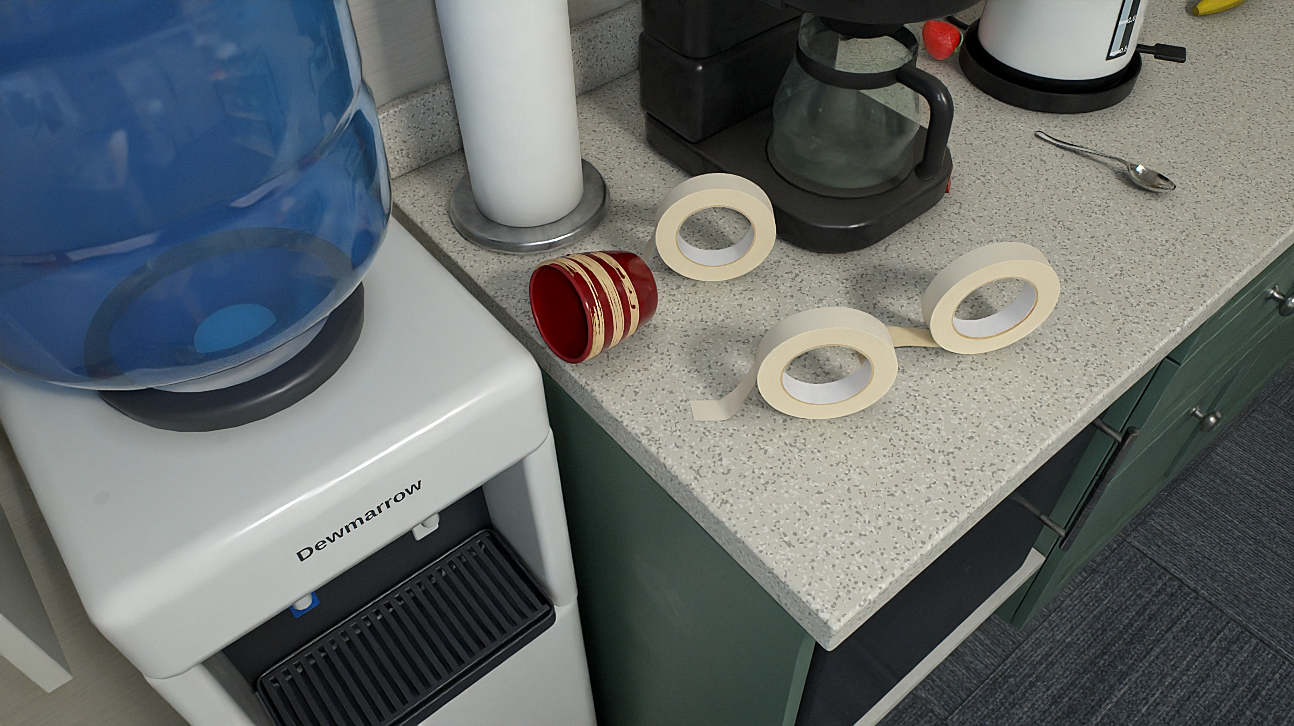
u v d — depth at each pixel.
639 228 0.834
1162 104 0.951
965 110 0.950
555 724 1.027
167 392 0.592
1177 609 1.558
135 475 0.576
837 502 0.637
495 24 0.677
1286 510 1.683
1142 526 1.665
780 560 0.608
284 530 0.566
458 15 0.679
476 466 0.654
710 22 0.769
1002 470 0.652
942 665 1.500
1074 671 1.489
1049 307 0.698
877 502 0.636
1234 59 1.006
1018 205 0.847
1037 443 0.667
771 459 0.662
